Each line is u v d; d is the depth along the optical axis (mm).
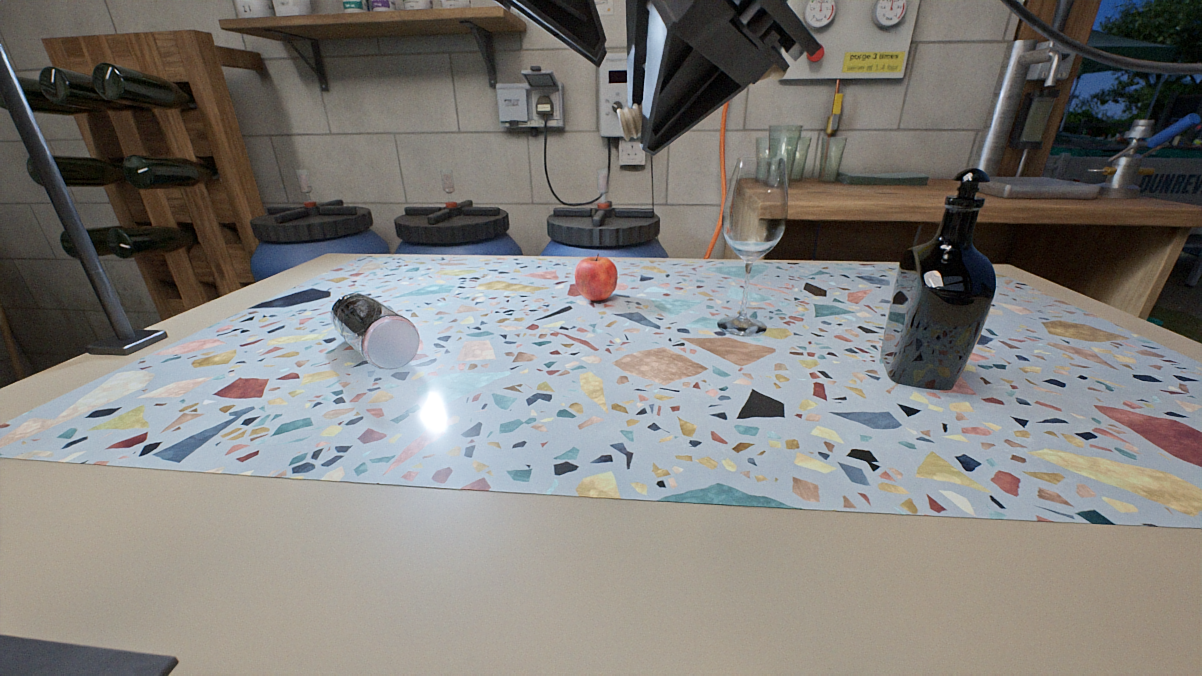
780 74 289
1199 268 3389
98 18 1458
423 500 365
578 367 561
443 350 606
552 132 1466
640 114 294
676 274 898
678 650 259
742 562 311
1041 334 635
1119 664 247
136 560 314
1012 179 1125
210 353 603
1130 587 289
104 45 1278
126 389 521
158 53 1273
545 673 249
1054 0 1194
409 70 1433
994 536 327
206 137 1359
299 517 350
